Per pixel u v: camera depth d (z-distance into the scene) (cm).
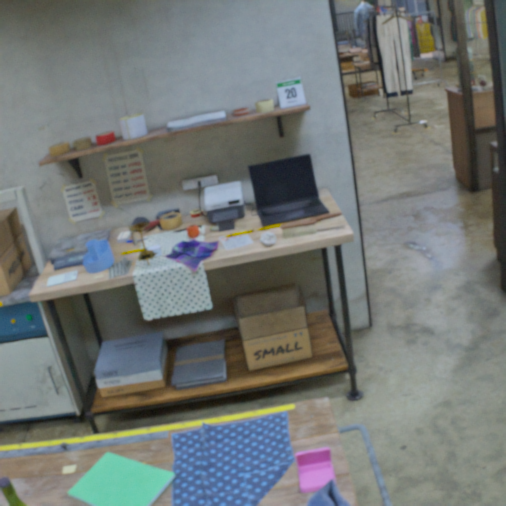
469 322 345.1
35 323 296.5
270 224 291.5
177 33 297.9
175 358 331.3
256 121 316.6
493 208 399.2
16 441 313.3
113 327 354.3
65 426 321.2
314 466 137.3
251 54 304.0
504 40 298.0
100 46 297.5
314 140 321.9
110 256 279.4
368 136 794.2
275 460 143.9
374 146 742.4
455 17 482.6
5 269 292.5
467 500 223.6
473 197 527.3
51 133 311.9
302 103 301.9
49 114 308.2
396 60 790.5
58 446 161.5
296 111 295.8
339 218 285.5
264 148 322.0
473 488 228.7
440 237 462.3
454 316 354.7
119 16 292.7
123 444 159.1
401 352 332.2
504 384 285.8
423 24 1138.4
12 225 307.7
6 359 302.9
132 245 302.7
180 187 326.9
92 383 358.9
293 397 313.9
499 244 399.2
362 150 734.1
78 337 343.5
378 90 1057.0
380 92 1089.8
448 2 1348.3
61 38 294.4
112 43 297.4
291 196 312.3
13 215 310.0
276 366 307.2
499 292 368.8
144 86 306.6
